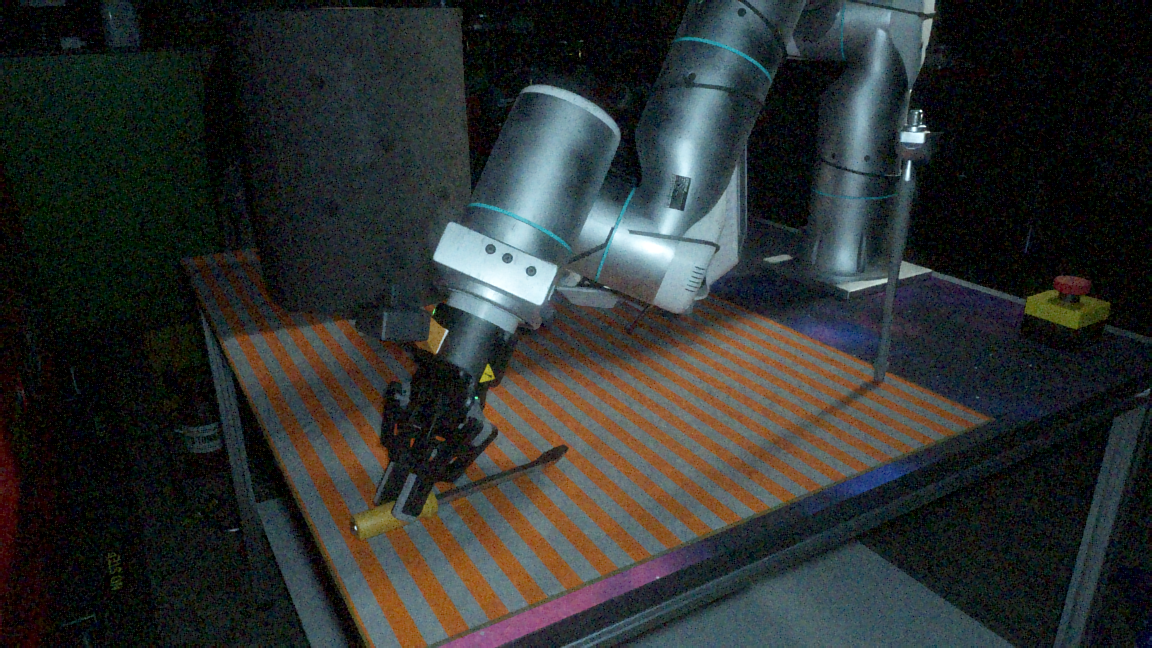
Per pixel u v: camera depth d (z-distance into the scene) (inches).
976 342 40.90
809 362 38.78
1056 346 39.97
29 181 96.90
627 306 45.96
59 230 100.03
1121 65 186.73
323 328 43.31
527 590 24.08
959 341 41.03
